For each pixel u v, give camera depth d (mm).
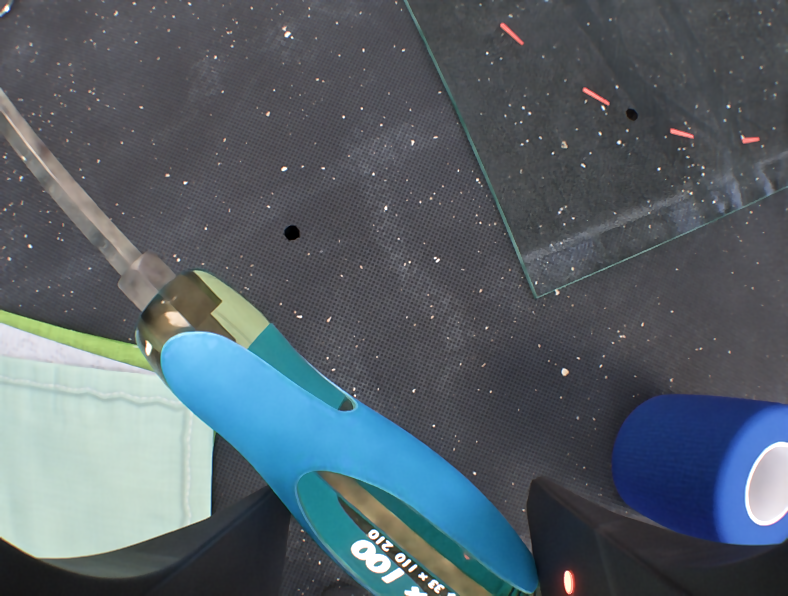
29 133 110
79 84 217
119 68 219
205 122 222
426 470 119
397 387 222
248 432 112
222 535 92
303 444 112
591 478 228
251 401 111
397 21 233
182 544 84
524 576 123
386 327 224
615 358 233
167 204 218
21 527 196
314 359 220
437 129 231
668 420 200
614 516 96
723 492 155
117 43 220
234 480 213
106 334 212
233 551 96
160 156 219
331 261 224
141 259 114
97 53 219
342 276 224
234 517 103
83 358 207
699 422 182
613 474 228
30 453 200
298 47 228
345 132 228
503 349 228
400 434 123
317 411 115
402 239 227
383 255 226
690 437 180
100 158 216
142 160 218
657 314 236
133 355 210
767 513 163
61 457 202
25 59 214
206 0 225
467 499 122
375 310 224
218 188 221
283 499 118
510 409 226
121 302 213
